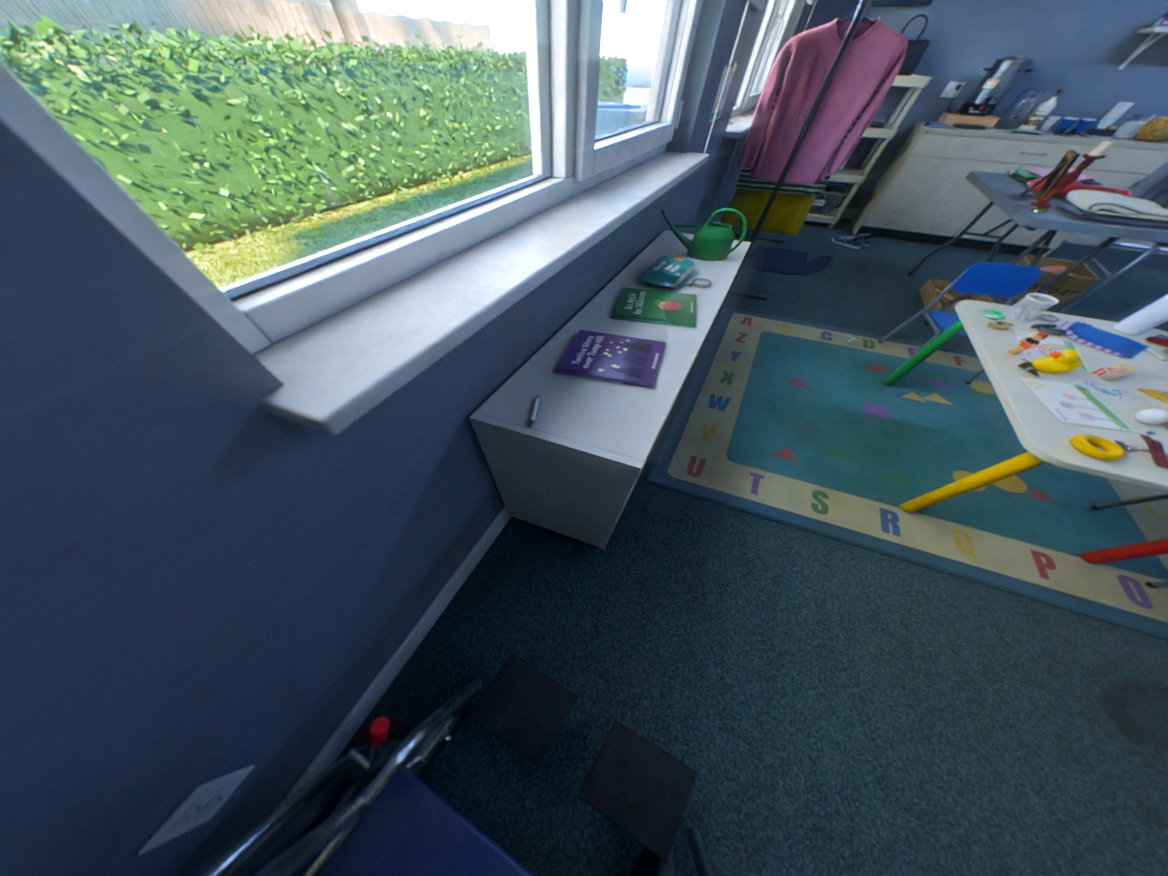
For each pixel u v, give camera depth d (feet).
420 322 1.430
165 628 1.136
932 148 9.009
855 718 2.848
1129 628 3.364
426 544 2.519
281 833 1.427
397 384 1.246
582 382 2.482
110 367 0.786
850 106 5.295
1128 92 8.429
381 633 2.485
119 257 0.731
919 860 2.345
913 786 2.587
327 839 1.235
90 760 1.104
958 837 2.420
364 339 1.336
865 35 4.744
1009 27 8.282
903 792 2.564
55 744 1.001
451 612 3.315
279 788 2.157
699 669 3.052
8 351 0.661
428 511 2.341
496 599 3.403
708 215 8.059
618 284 3.573
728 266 3.958
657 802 2.110
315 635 1.836
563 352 2.728
